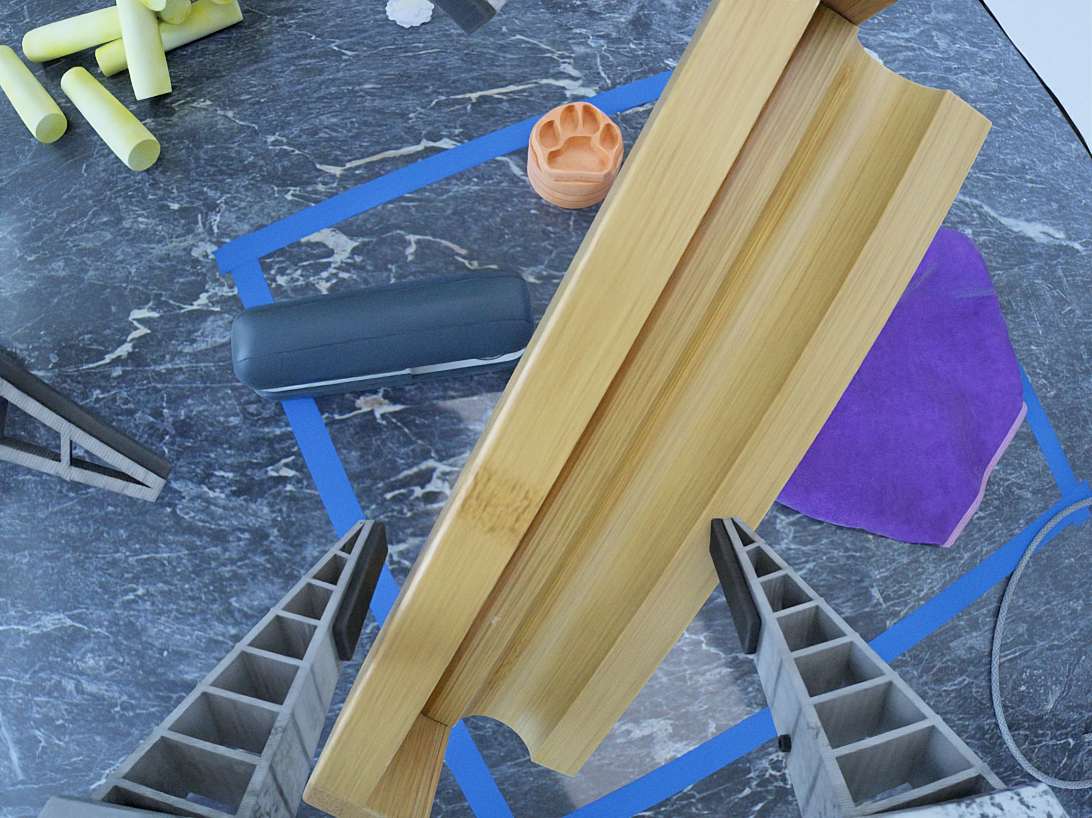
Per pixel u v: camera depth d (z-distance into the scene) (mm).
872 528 360
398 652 108
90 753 315
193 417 360
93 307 370
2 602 329
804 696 86
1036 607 363
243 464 356
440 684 146
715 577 135
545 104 416
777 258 127
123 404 359
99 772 313
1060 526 375
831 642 95
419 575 104
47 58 396
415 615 106
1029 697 350
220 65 411
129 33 363
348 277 383
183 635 334
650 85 423
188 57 412
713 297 123
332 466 359
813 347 122
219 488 353
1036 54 450
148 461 78
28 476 346
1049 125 447
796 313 126
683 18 439
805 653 94
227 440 359
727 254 119
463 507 100
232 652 96
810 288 125
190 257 380
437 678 109
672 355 124
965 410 384
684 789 332
